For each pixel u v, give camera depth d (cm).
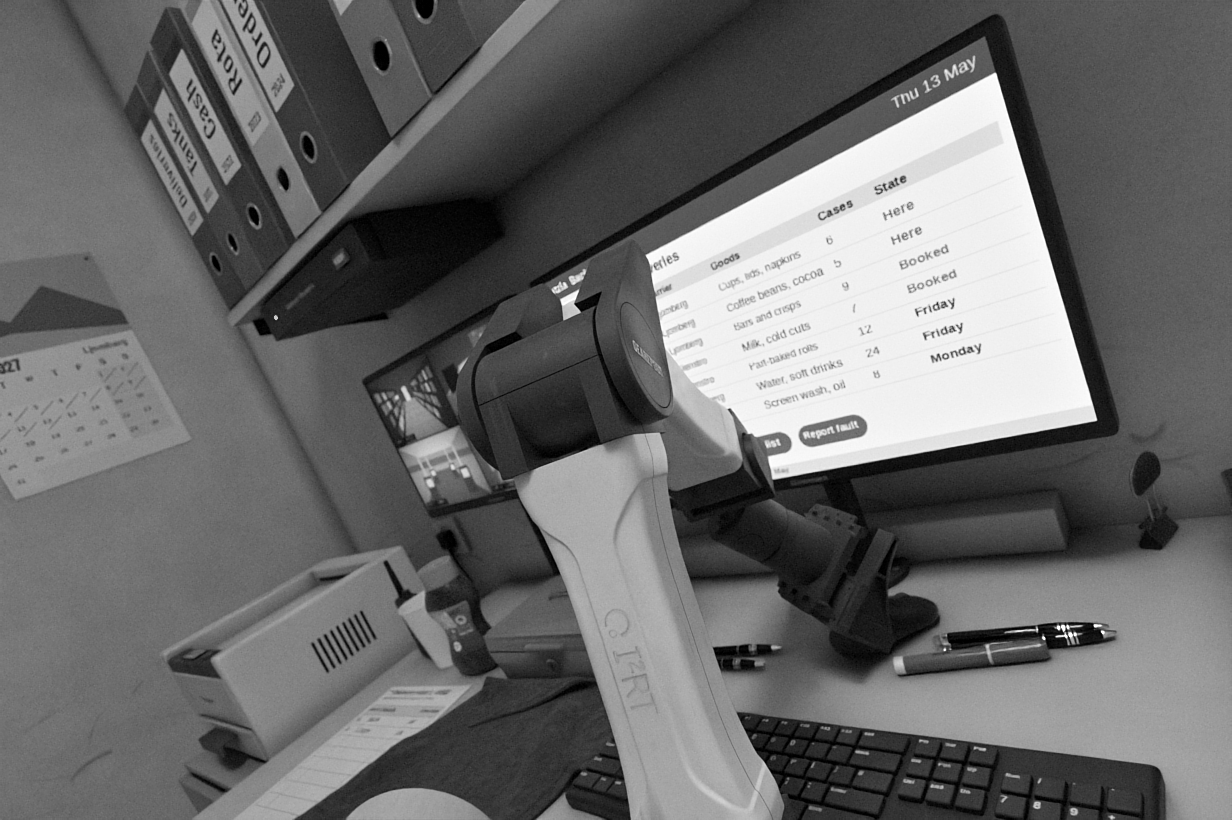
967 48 48.7
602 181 87.4
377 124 79.3
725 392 72.7
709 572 96.8
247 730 106.5
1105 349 62.8
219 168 88.8
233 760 117.3
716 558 94.9
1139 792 38.1
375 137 78.7
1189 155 54.2
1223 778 39.1
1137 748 43.2
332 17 77.5
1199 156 53.9
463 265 109.1
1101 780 40.3
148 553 143.0
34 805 123.2
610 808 56.3
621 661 29.3
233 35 76.4
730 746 30.0
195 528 150.3
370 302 101.9
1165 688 46.7
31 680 126.0
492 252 104.1
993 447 58.8
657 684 28.8
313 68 74.3
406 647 123.4
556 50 59.2
